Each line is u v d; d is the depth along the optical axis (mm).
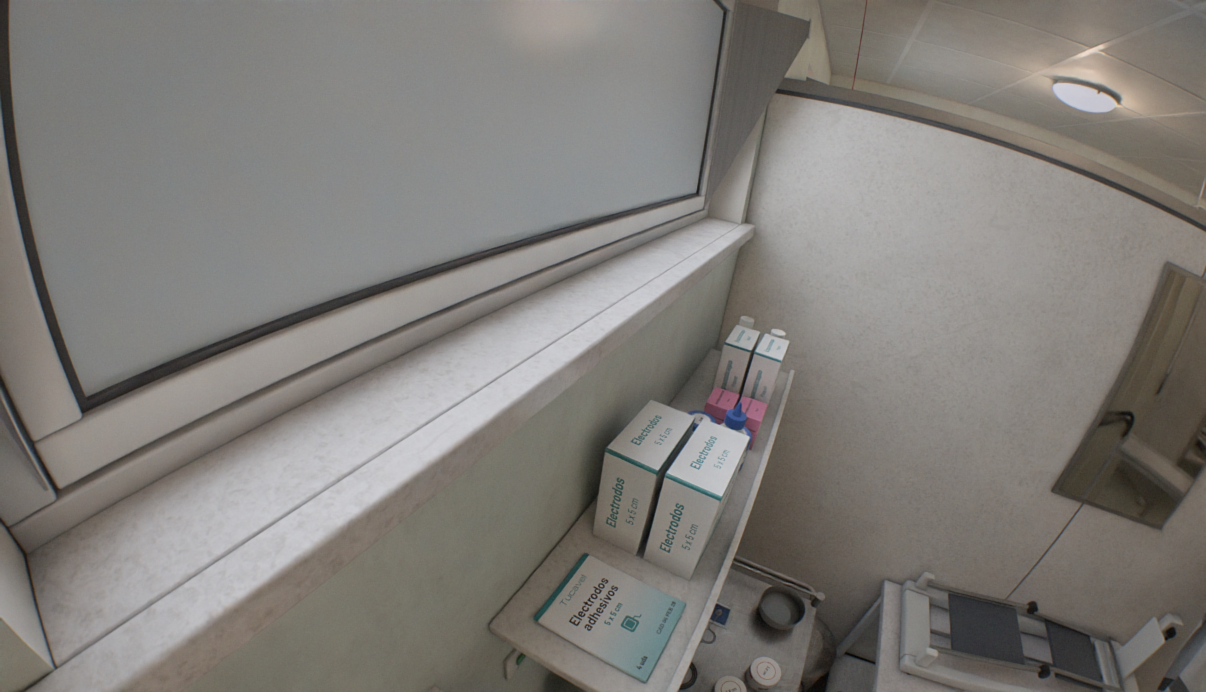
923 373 1069
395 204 362
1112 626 880
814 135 1021
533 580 579
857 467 1246
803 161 1056
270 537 208
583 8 486
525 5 406
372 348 365
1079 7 703
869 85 2801
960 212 904
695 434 633
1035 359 898
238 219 250
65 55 125
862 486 1256
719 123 1043
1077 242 766
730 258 1152
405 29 307
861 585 1361
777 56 920
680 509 561
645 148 759
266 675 226
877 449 1198
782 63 921
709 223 1089
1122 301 732
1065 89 1253
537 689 834
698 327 1044
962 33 1296
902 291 1037
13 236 124
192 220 222
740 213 1134
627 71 624
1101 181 689
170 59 176
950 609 1070
